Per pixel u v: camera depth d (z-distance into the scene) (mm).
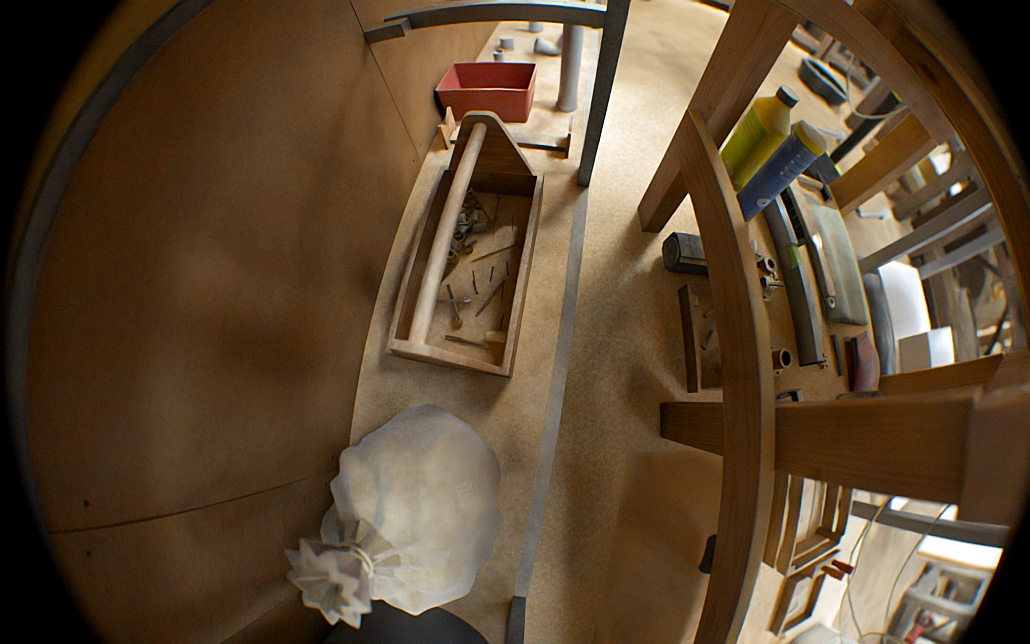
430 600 294
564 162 658
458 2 281
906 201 653
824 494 583
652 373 680
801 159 268
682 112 850
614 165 793
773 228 443
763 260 406
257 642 172
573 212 630
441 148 678
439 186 557
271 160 247
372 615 388
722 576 289
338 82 298
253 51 137
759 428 285
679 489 565
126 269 94
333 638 299
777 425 277
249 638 161
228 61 115
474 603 477
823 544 474
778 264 444
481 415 555
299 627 284
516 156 501
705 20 1100
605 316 708
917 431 86
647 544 546
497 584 487
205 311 205
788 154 282
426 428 389
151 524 95
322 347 441
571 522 619
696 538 473
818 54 1082
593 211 762
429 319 370
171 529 121
